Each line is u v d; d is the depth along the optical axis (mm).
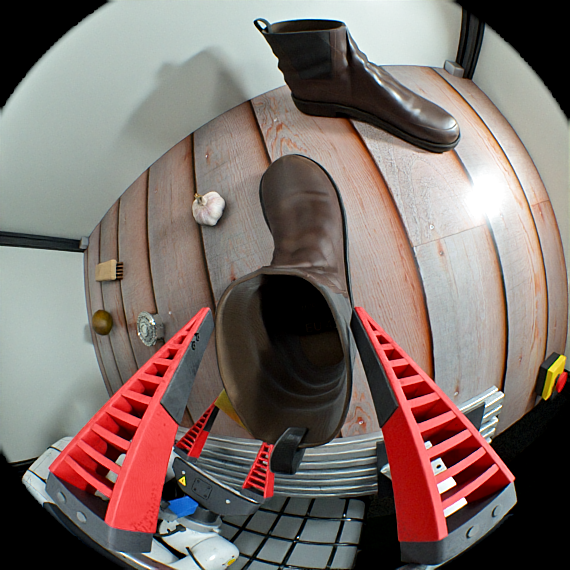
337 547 294
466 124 180
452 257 216
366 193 257
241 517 604
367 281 258
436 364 220
